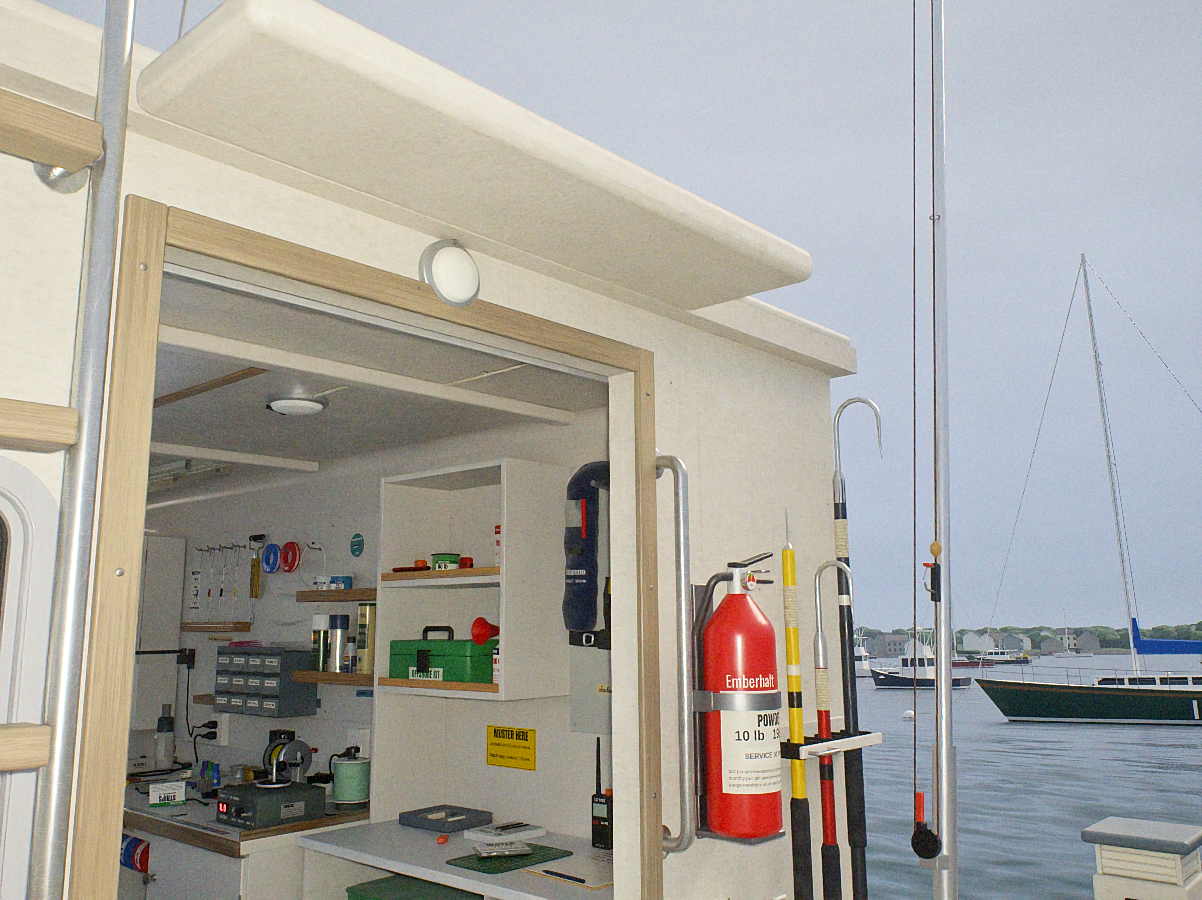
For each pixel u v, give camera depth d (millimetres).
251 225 1246
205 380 2323
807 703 2065
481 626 2627
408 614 2920
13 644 1001
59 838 871
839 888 1925
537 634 2577
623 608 1723
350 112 1106
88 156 958
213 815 2888
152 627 4064
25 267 1043
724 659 1711
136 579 1074
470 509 3021
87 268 957
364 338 1989
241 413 2692
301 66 1014
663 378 1837
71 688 893
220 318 1851
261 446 3198
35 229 1055
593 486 2558
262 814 2632
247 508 3914
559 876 2138
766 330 2031
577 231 1450
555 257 1553
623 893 1646
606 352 1704
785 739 1959
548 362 1768
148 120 1120
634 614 1705
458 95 1109
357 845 2486
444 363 2186
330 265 1309
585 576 2597
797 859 1859
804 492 2161
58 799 874
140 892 3364
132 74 1103
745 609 1741
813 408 2235
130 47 1011
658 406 1815
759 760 1675
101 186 971
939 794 2150
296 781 2940
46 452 1036
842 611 2098
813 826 2024
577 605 2601
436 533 3033
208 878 2640
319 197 1326
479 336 1552
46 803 870
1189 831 2338
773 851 1910
